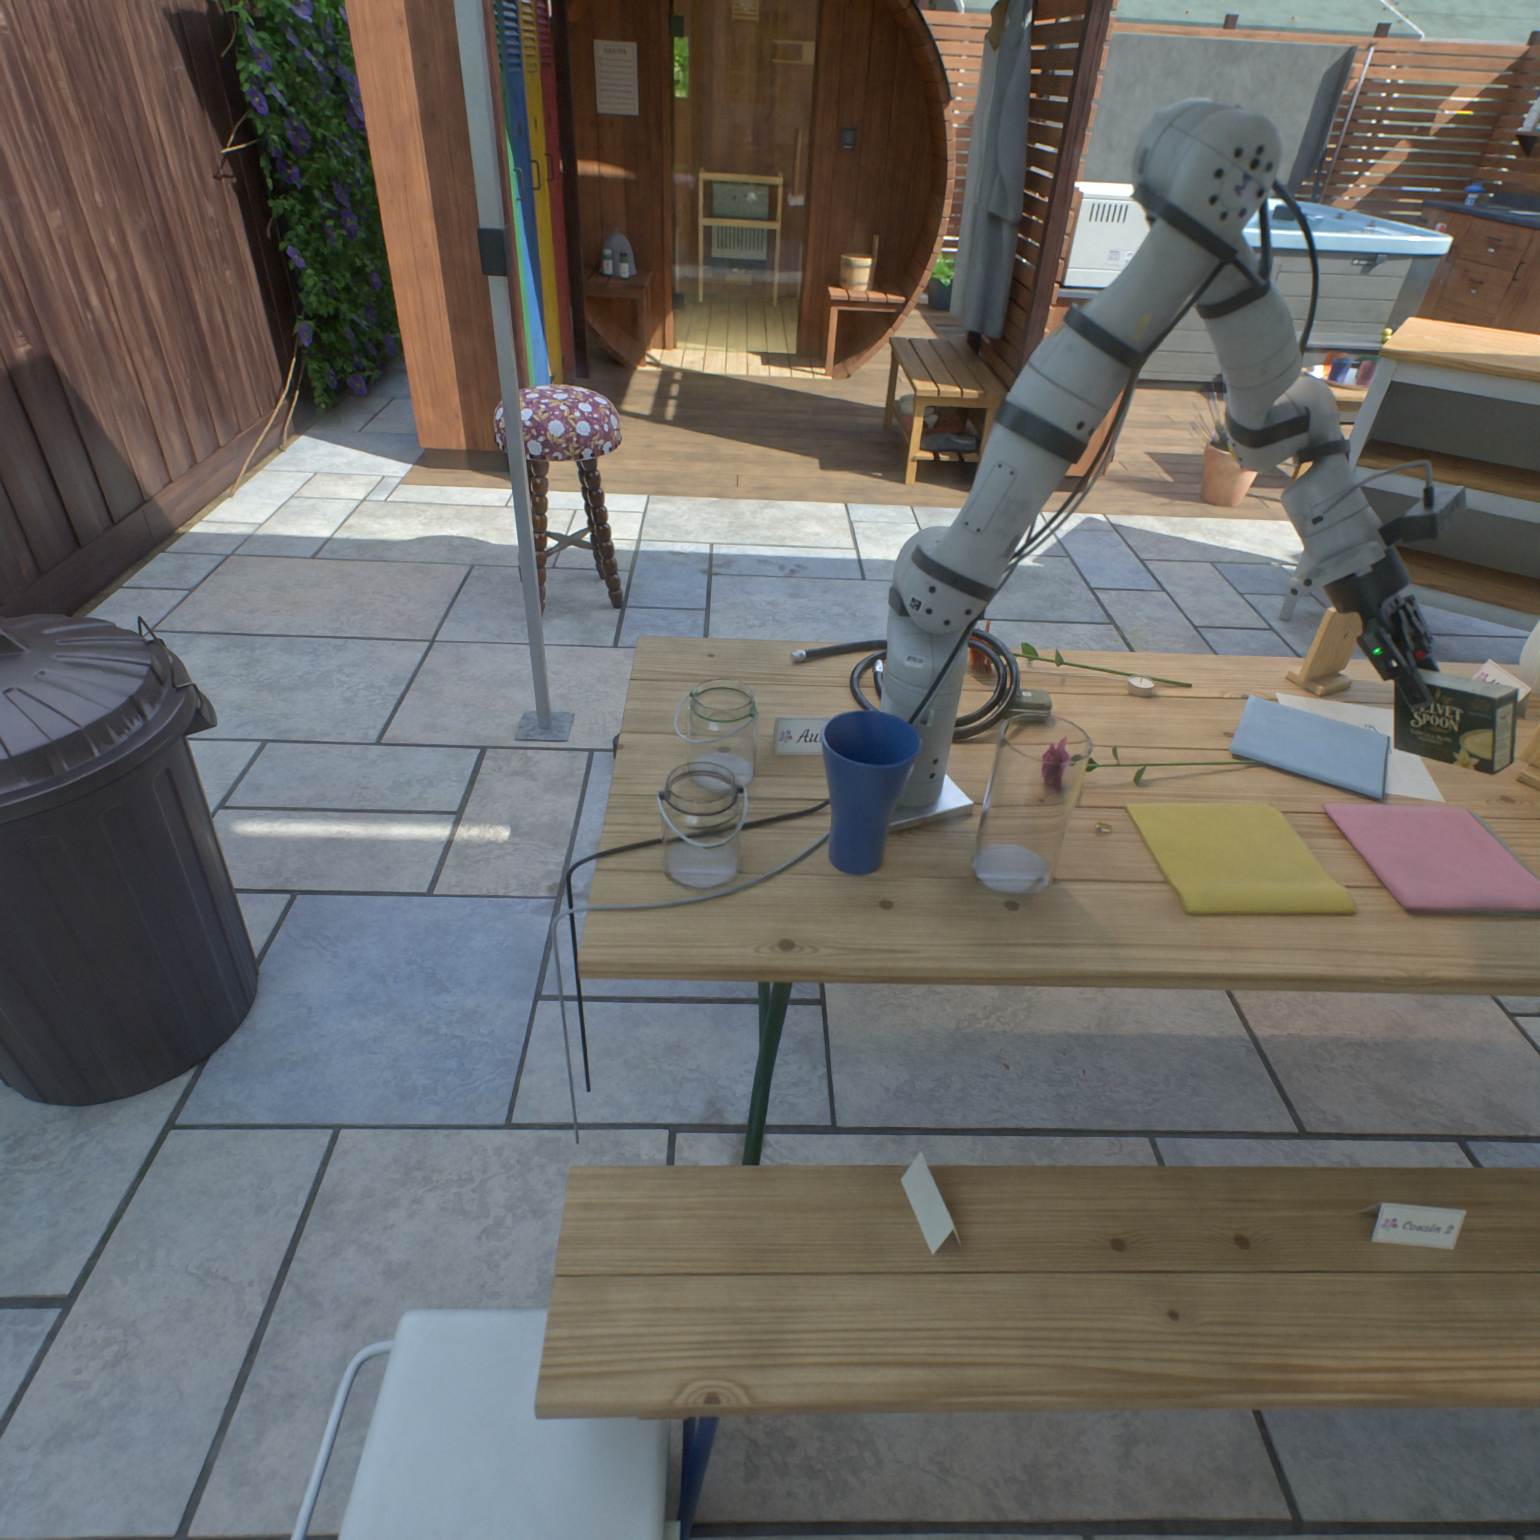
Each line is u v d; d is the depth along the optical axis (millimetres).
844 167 5618
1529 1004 2018
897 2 4847
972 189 4329
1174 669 1542
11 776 1289
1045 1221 1089
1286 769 1314
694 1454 1030
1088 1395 948
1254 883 1122
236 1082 1706
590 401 2887
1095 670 1526
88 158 3045
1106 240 3812
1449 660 3254
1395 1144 1729
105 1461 1253
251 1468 1252
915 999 1938
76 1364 1340
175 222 3531
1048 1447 1317
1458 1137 1754
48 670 1388
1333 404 1010
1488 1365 993
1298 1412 1371
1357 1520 1274
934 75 4966
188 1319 1392
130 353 3276
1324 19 10934
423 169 3571
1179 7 10929
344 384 5041
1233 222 822
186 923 1598
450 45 3362
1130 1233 1083
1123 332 866
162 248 3447
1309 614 3490
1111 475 4628
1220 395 5957
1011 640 3210
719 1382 939
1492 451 3110
